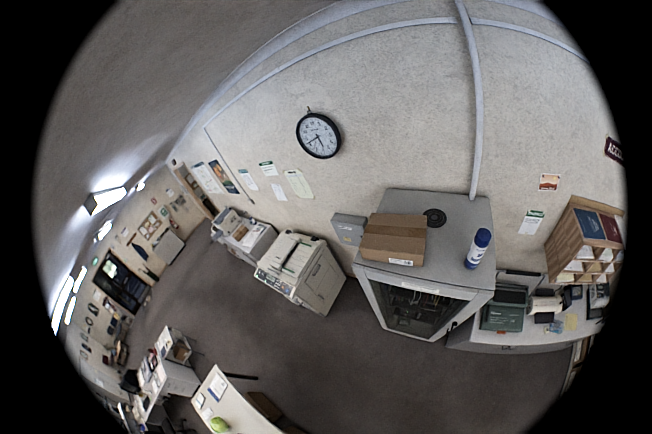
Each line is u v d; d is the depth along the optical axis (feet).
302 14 1.429
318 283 5.939
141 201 12.312
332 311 7.070
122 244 10.262
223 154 5.874
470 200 2.469
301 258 5.562
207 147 6.155
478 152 1.895
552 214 1.556
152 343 7.210
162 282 12.929
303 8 1.253
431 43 1.362
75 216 0.945
